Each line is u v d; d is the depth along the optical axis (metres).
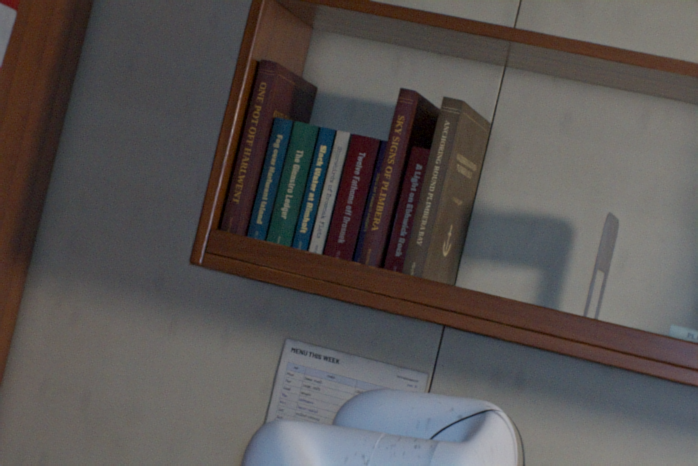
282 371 2.137
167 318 2.188
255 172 1.999
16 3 1.942
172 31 2.222
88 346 2.214
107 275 2.216
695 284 2.012
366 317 2.117
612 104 2.058
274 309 2.150
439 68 2.121
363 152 1.981
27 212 2.205
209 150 2.193
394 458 1.177
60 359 2.223
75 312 2.223
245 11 2.197
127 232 2.213
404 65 2.133
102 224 2.224
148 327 2.194
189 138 2.202
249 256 1.954
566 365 2.045
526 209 2.075
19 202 2.178
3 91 2.075
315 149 2.007
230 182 2.002
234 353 2.159
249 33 1.979
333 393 2.117
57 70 2.198
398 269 1.957
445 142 1.924
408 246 1.925
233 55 2.196
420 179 1.960
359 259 1.971
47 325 2.232
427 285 1.895
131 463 2.183
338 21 2.054
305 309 2.139
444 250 1.997
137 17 2.237
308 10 2.024
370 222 1.940
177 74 2.215
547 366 2.051
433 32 1.964
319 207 1.990
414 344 2.097
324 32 2.165
